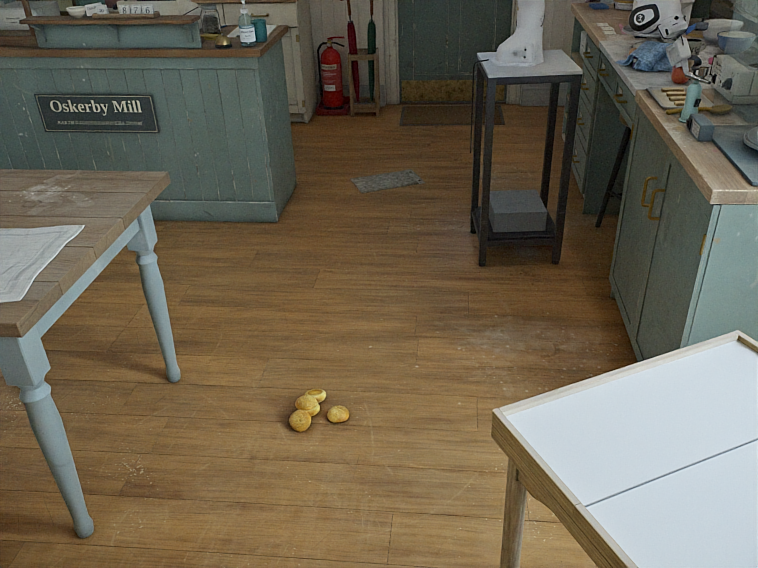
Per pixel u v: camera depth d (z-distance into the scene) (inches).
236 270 131.54
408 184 164.78
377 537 77.78
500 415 45.72
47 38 134.52
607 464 42.37
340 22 209.27
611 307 116.37
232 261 134.67
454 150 183.81
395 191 161.59
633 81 105.11
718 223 71.68
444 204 154.40
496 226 128.00
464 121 203.12
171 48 132.53
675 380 49.00
